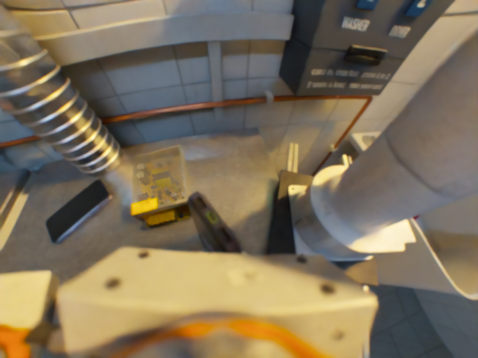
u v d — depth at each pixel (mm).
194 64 297
